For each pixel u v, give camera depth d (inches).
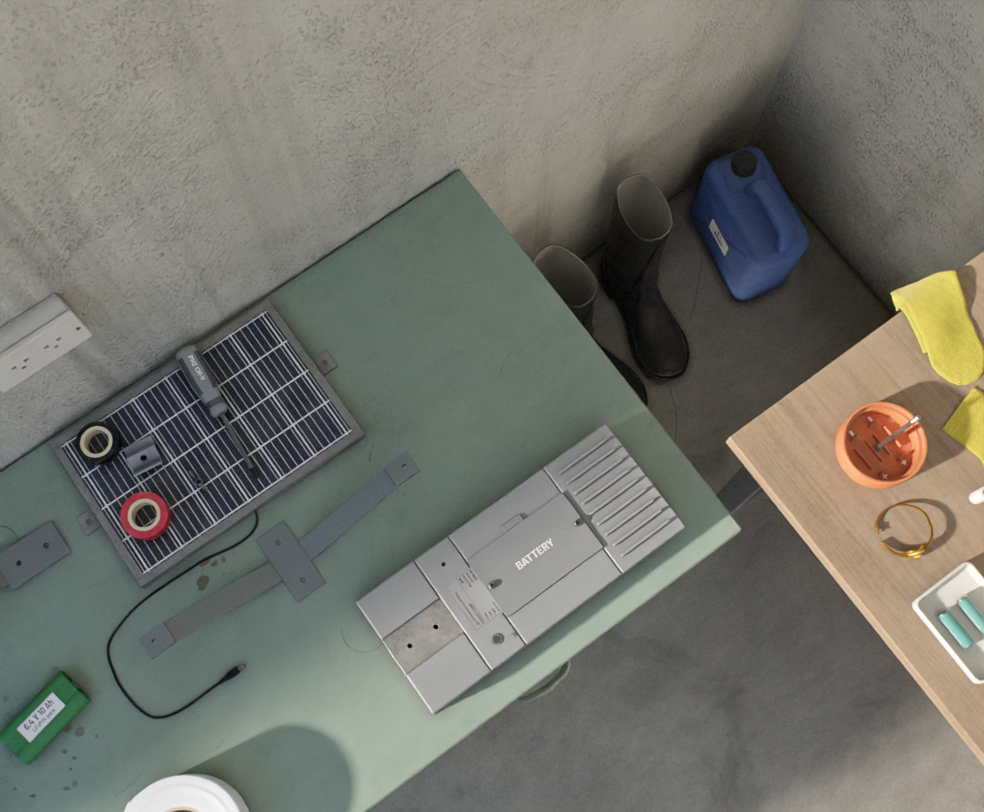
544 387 63.21
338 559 60.84
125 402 62.41
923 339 59.34
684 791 85.99
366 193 62.34
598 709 87.53
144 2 39.84
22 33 37.55
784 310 95.66
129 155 46.49
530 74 62.76
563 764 86.52
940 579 56.53
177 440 61.88
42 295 50.96
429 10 51.35
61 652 59.66
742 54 80.59
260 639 59.79
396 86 55.01
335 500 61.65
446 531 61.20
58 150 43.50
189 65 44.15
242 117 49.20
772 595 89.67
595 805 85.76
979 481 57.77
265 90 48.61
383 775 58.05
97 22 39.24
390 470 59.03
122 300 55.63
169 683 59.24
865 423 58.39
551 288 64.69
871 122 82.70
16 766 58.22
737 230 88.95
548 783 86.17
